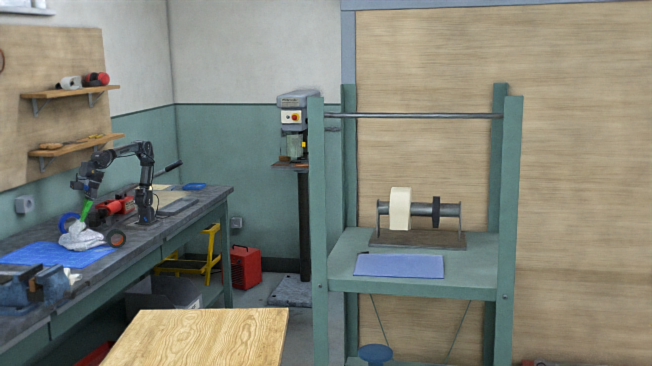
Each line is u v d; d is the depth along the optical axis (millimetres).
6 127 3151
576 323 1733
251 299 4642
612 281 1690
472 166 1697
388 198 1762
